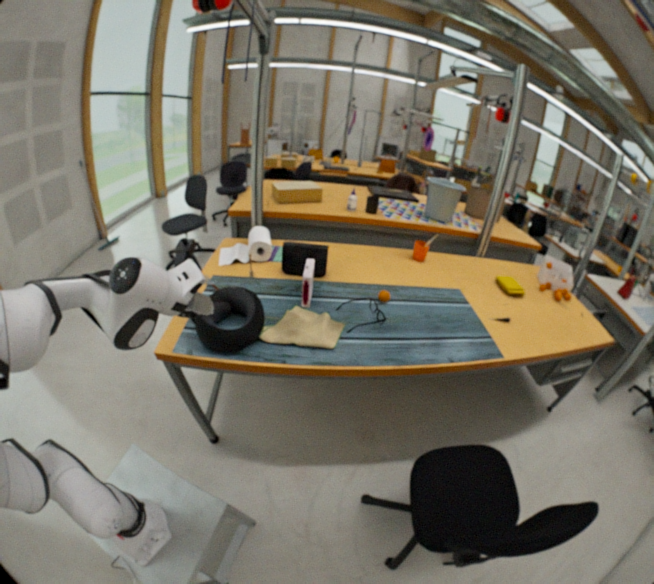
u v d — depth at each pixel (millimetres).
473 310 1110
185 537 398
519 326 1040
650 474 590
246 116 7417
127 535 281
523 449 1176
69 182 2023
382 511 941
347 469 1133
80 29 1008
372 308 1053
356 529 859
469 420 1399
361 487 1051
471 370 886
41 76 885
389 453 1222
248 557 676
